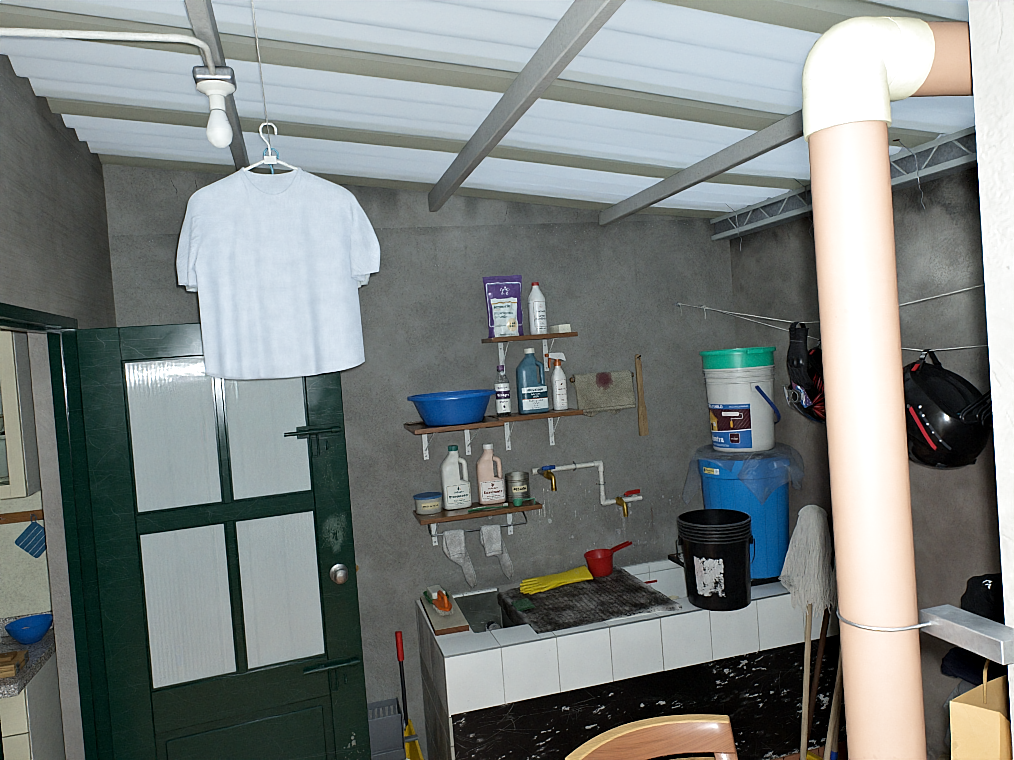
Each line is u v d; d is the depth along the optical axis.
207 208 1.996
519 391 3.271
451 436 3.312
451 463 3.212
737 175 2.934
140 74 2.078
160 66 1.976
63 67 2.030
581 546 3.481
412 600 3.267
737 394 3.144
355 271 2.081
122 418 2.386
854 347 0.803
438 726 2.897
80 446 2.389
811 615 2.985
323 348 2.086
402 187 3.217
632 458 3.549
